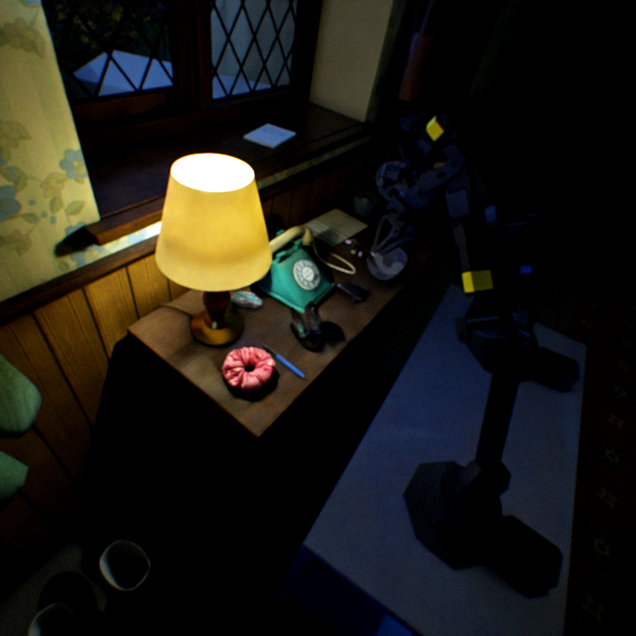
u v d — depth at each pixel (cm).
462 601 69.2
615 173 376.6
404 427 93.2
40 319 73.0
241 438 128.2
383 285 113.8
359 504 78.8
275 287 99.9
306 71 133.2
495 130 324.5
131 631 107.0
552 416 101.9
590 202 375.4
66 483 105.7
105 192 78.6
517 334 62.4
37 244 65.1
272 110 129.7
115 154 91.1
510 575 72.5
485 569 73.4
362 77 126.7
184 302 97.3
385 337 176.3
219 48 249.9
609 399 193.5
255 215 67.7
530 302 102.6
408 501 79.7
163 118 99.5
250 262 70.1
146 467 134.9
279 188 110.1
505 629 67.1
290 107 134.5
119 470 124.2
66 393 88.2
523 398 104.9
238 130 112.6
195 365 84.1
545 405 104.2
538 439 96.1
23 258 64.4
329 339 95.2
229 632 109.7
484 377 108.4
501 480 71.9
